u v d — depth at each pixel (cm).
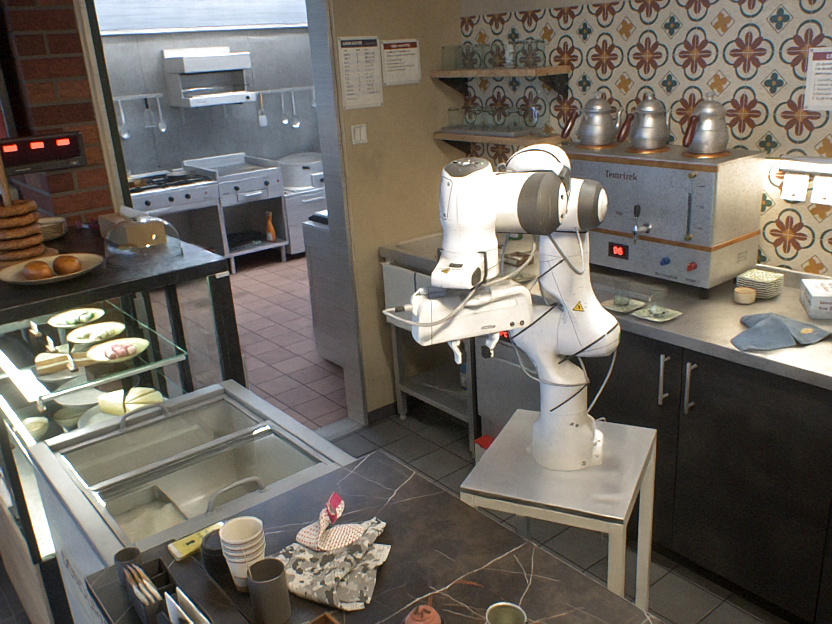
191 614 118.5
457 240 116.3
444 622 116.3
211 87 644.8
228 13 585.0
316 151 767.8
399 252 347.2
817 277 260.9
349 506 153.7
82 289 194.0
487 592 127.3
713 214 248.9
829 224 254.6
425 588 129.2
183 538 145.3
